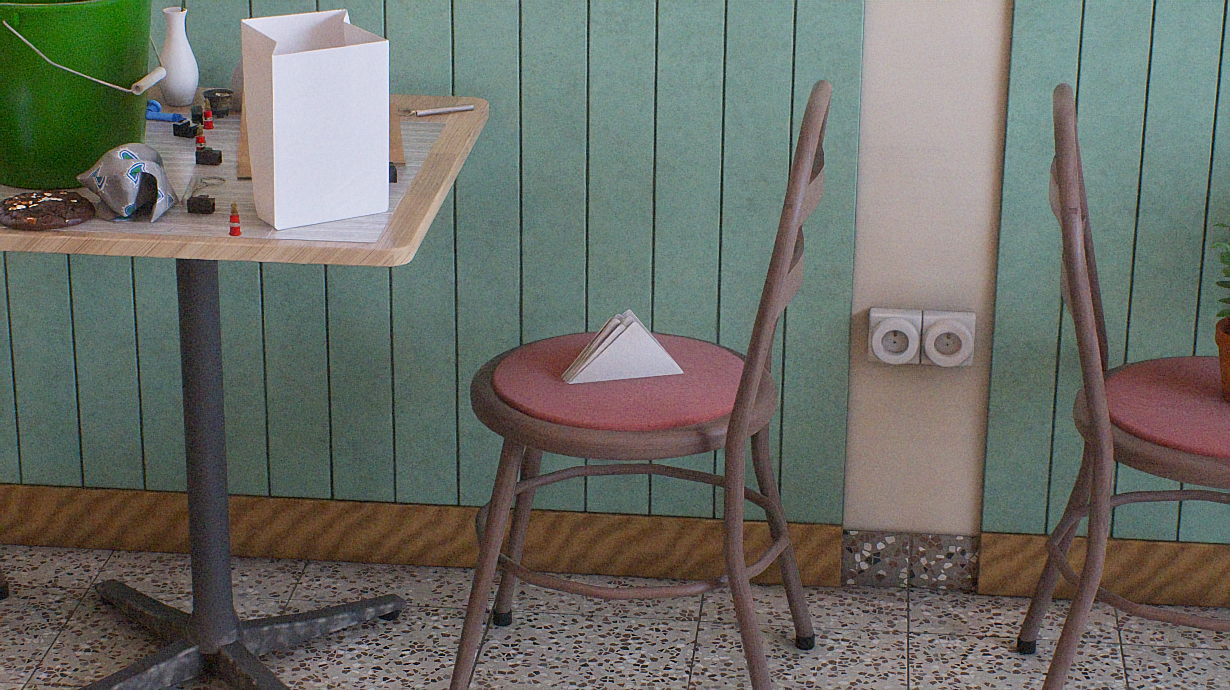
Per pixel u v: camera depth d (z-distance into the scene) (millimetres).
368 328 3916
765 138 3755
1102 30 3654
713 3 3696
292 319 3924
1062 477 3886
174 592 3947
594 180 3802
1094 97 3688
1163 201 3729
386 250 3107
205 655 3667
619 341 3448
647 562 3996
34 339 3977
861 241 3807
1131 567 3919
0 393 4013
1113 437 3337
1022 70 3685
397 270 3880
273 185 3147
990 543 3929
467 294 3882
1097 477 3295
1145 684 3702
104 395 3997
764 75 3724
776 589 3973
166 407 3993
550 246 3844
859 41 3694
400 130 3566
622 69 3742
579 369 3450
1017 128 3714
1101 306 3582
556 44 3739
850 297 3825
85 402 4004
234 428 3994
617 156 3787
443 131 3573
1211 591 3919
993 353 3832
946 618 3888
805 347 3857
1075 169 3214
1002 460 3887
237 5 3767
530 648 3787
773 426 3905
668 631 3841
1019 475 3892
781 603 3929
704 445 3343
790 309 3840
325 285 3905
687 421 3356
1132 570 3920
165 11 3649
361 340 3924
